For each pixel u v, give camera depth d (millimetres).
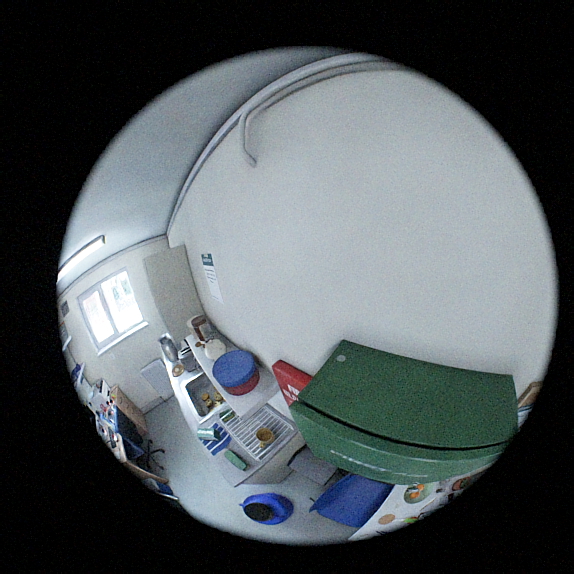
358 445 99
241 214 295
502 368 77
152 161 171
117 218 293
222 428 645
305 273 254
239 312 487
